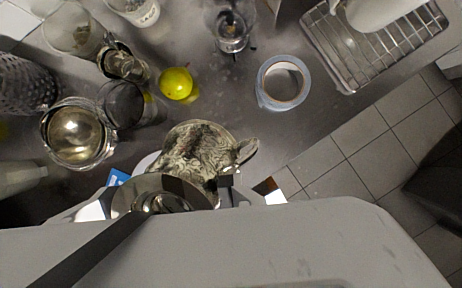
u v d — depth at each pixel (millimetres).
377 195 1310
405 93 1277
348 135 1304
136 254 79
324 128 507
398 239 72
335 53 495
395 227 77
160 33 517
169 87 455
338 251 71
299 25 500
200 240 81
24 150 546
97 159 462
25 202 552
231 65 511
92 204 130
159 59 519
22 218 554
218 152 173
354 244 72
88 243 77
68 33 499
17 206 554
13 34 516
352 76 480
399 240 72
